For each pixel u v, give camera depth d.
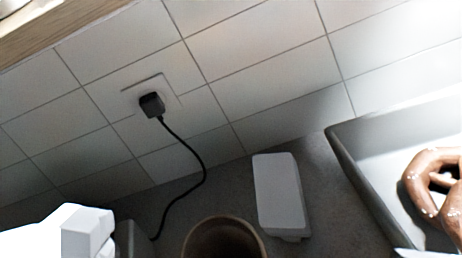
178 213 0.596
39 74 0.571
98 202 0.712
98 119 0.607
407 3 0.471
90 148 0.642
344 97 0.549
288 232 0.437
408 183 0.419
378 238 0.418
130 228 0.509
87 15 0.253
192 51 0.530
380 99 0.546
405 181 0.423
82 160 0.658
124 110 0.594
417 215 0.407
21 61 0.294
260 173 0.496
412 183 0.416
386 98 0.544
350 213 0.456
